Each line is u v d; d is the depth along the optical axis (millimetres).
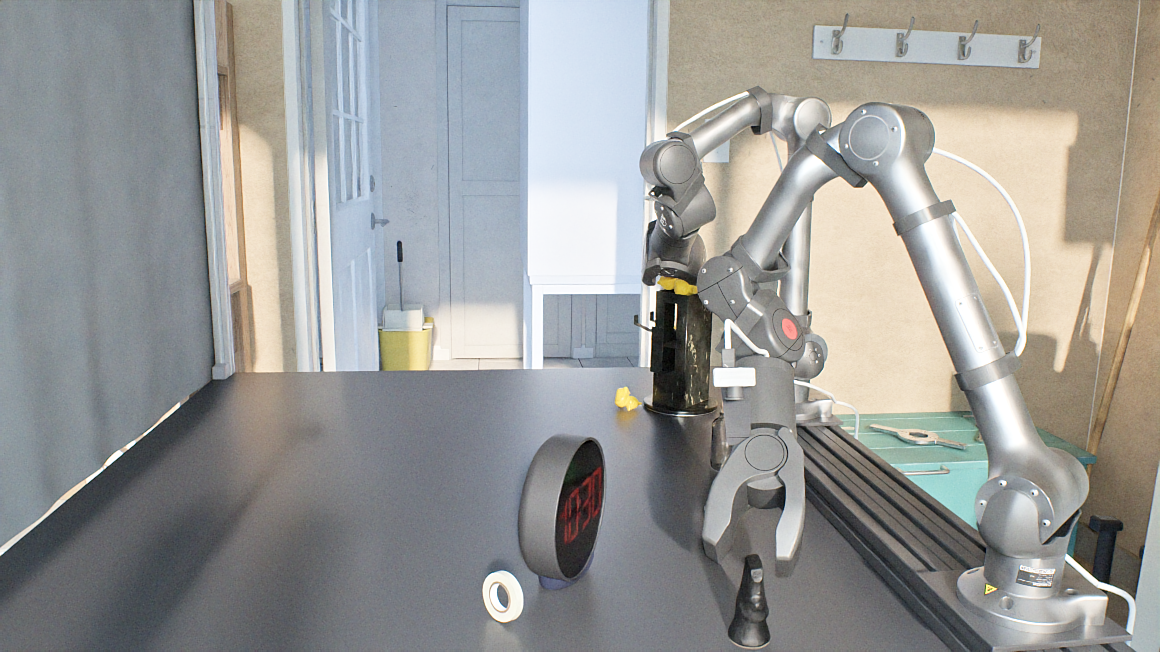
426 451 1267
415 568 901
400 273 4450
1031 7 2242
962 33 2219
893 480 1075
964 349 732
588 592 856
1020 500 679
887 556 874
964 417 2386
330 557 922
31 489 983
